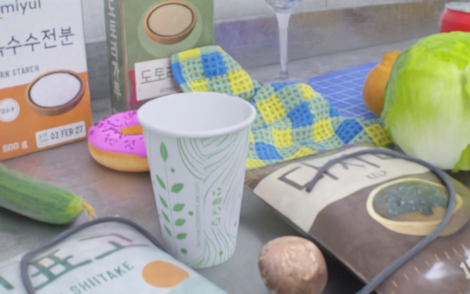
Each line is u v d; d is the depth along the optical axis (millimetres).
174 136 338
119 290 298
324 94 749
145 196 489
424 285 333
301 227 403
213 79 634
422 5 1075
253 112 369
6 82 526
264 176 457
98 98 732
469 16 708
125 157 514
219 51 637
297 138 593
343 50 982
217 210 372
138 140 518
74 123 589
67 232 384
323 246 382
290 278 345
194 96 406
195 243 382
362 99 733
